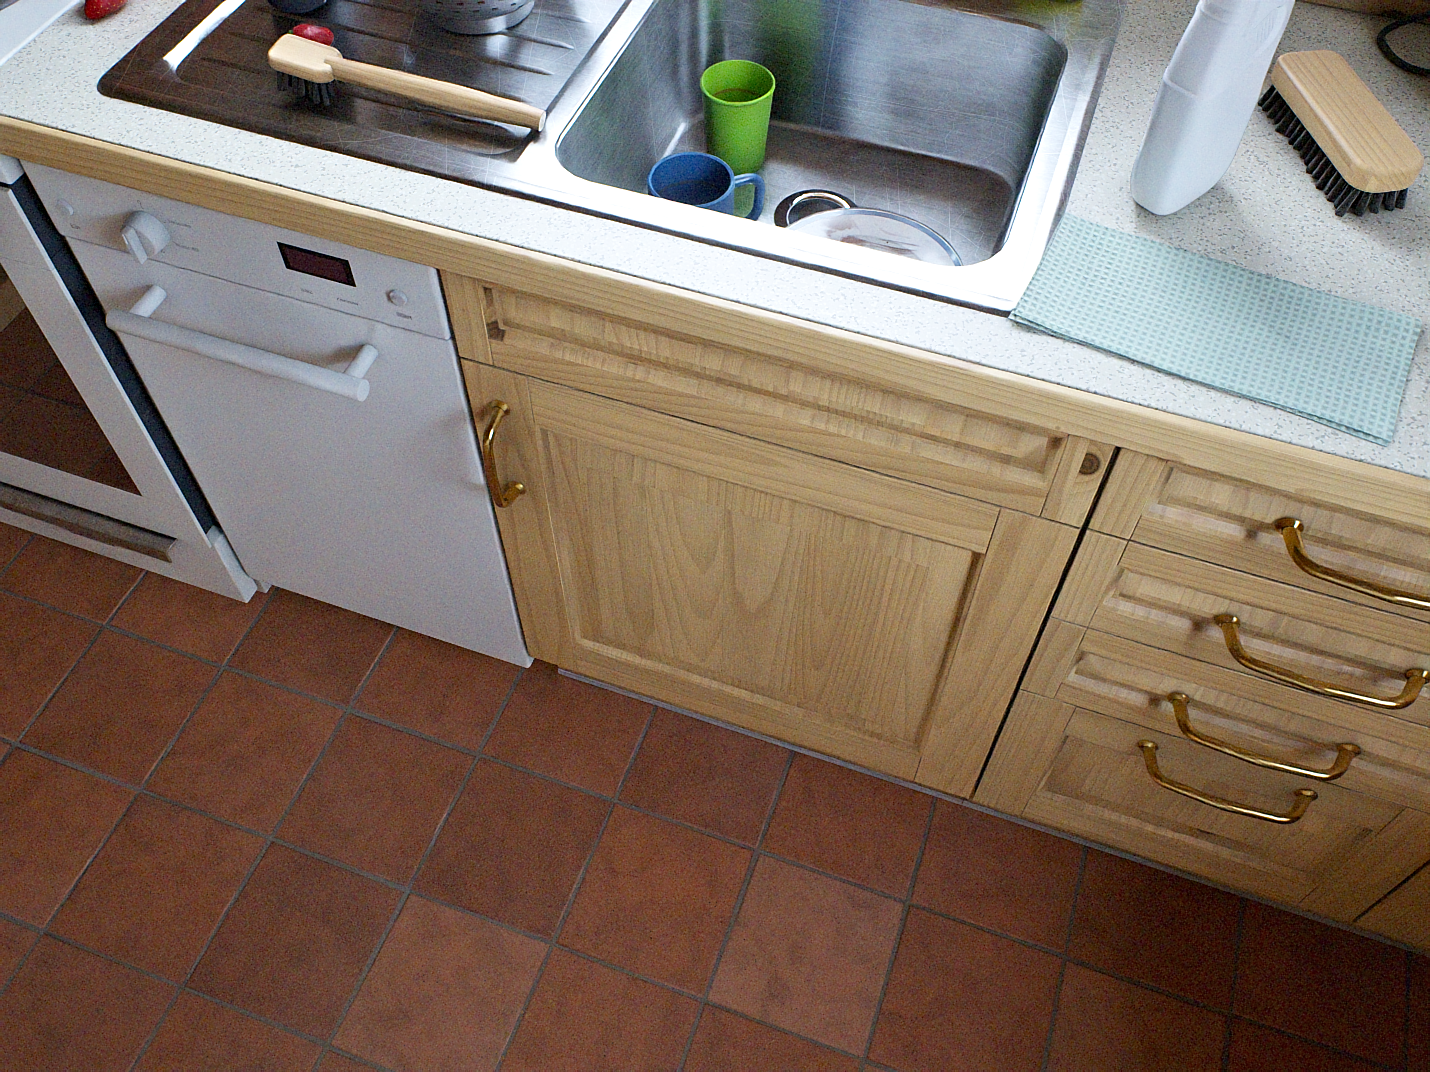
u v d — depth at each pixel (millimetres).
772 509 1197
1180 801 1349
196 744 1718
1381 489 864
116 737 1723
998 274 970
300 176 1039
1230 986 1533
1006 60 1211
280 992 1522
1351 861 1322
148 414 1488
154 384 1418
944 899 1594
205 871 1611
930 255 1205
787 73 1302
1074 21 1179
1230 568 1035
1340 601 1017
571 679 1782
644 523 1288
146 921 1572
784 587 1290
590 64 1133
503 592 1520
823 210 1257
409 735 1727
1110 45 1154
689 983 1530
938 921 1577
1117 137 1077
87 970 1535
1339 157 1004
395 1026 1499
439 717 1746
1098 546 1067
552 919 1576
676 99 1307
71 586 1870
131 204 1162
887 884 1606
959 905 1590
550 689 1772
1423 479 855
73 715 1743
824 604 1289
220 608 1850
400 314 1151
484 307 1105
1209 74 898
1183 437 890
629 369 1106
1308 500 943
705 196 1199
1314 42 1165
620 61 1151
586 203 1015
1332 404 890
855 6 1223
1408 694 1037
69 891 1596
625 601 1429
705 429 1129
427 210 1015
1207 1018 1509
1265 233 1004
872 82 1276
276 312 1224
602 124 1146
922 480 1080
